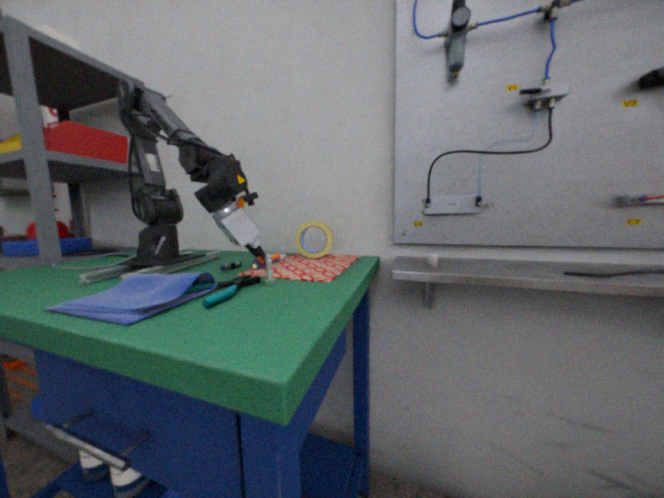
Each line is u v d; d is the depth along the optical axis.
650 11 0.495
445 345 0.729
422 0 0.627
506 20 0.553
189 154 0.485
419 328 0.749
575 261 0.600
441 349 0.734
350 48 0.720
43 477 0.866
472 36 0.601
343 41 0.725
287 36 0.781
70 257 0.853
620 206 0.546
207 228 0.992
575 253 0.598
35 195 0.710
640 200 0.498
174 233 0.621
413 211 0.696
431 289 0.664
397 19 0.652
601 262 0.583
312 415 0.430
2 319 0.338
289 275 0.506
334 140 0.770
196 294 0.394
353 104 0.736
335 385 0.875
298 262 0.648
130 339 0.256
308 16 0.751
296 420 0.267
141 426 0.330
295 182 0.833
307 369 0.225
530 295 0.640
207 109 0.922
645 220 0.534
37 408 0.999
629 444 0.607
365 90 0.720
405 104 0.670
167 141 0.520
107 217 1.204
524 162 0.595
